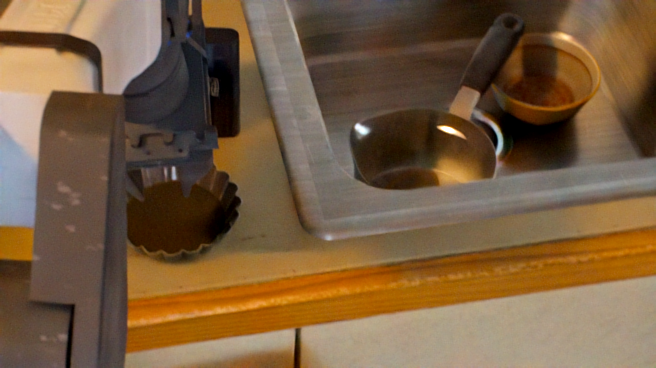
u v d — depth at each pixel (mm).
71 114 498
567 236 1031
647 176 1074
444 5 1407
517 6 1428
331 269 1001
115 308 524
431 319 1064
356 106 1370
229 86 1051
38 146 495
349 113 1363
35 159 529
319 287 988
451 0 1405
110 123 497
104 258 496
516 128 1357
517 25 1313
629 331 1132
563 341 1123
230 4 1204
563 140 1348
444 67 1415
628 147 1344
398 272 1000
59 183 495
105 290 498
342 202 1043
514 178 1067
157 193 1044
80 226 495
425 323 1066
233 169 1066
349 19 1393
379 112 1366
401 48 1430
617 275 1040
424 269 1003
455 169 1294
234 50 1028
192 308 971
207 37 1024
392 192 1053
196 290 984
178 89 843
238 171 1065
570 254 1019
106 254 496
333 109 1366
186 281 988
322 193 1049
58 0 607
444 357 1104
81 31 581
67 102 504
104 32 594
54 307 501
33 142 525
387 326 1059
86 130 496
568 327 1110
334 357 1073
